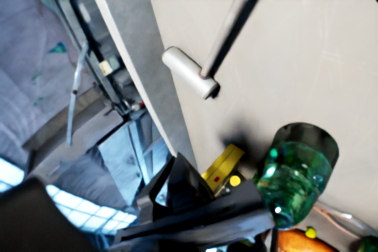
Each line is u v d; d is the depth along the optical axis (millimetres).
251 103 162
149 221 100
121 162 1281
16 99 1117
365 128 66
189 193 94
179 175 104
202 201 99
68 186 2179
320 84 83
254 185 68
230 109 201
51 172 710
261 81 130
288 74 102
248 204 63
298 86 101
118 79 788
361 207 95
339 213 127
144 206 115
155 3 146
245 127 202
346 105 73
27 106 1261
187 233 60
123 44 161
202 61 174
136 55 184
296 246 220
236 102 182
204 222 96
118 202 3621
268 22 83
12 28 737
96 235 3425
